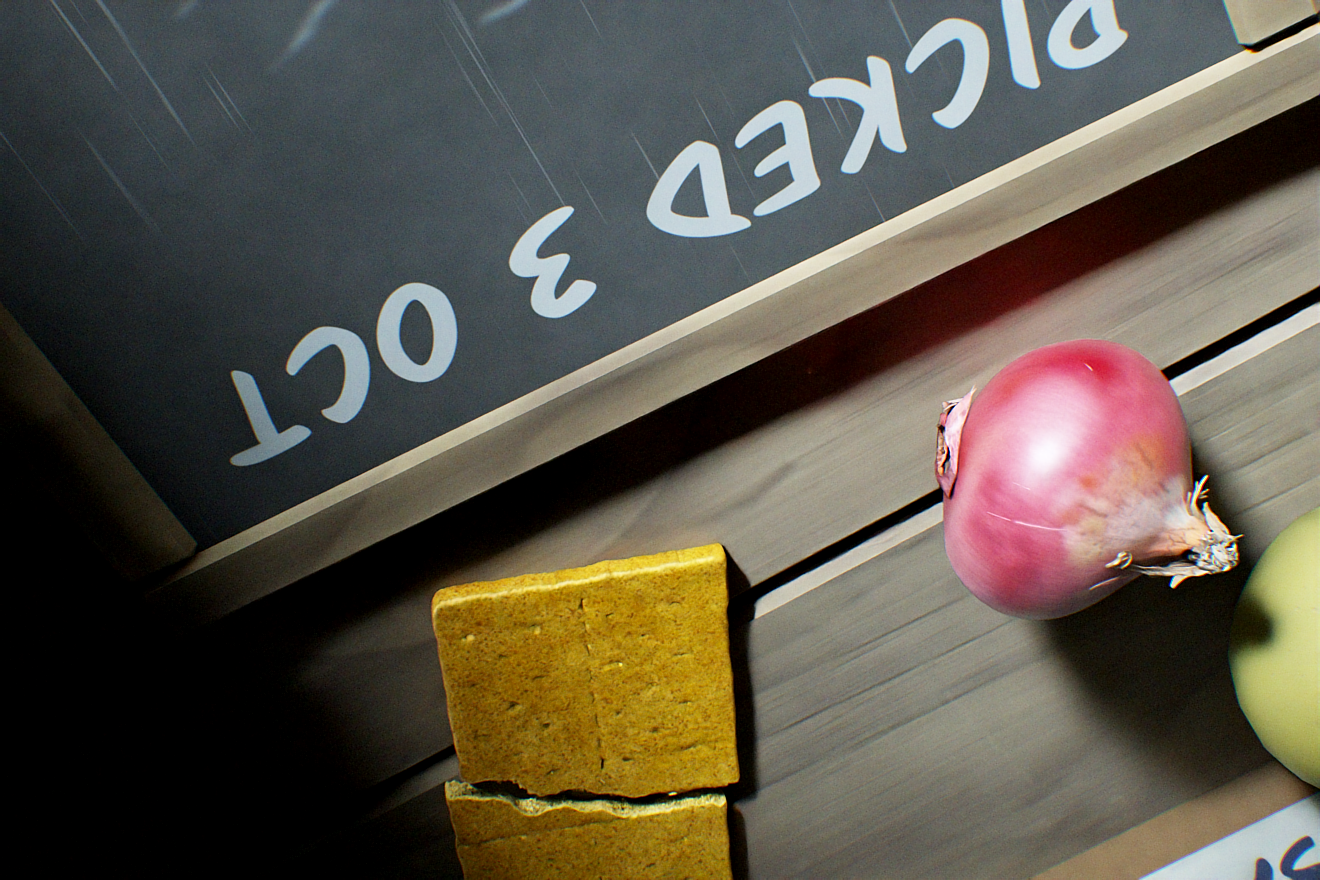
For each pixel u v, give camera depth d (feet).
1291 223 1.441
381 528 1.434
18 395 1.336
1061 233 1.419
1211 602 1.625
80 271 1.301
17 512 1.422
